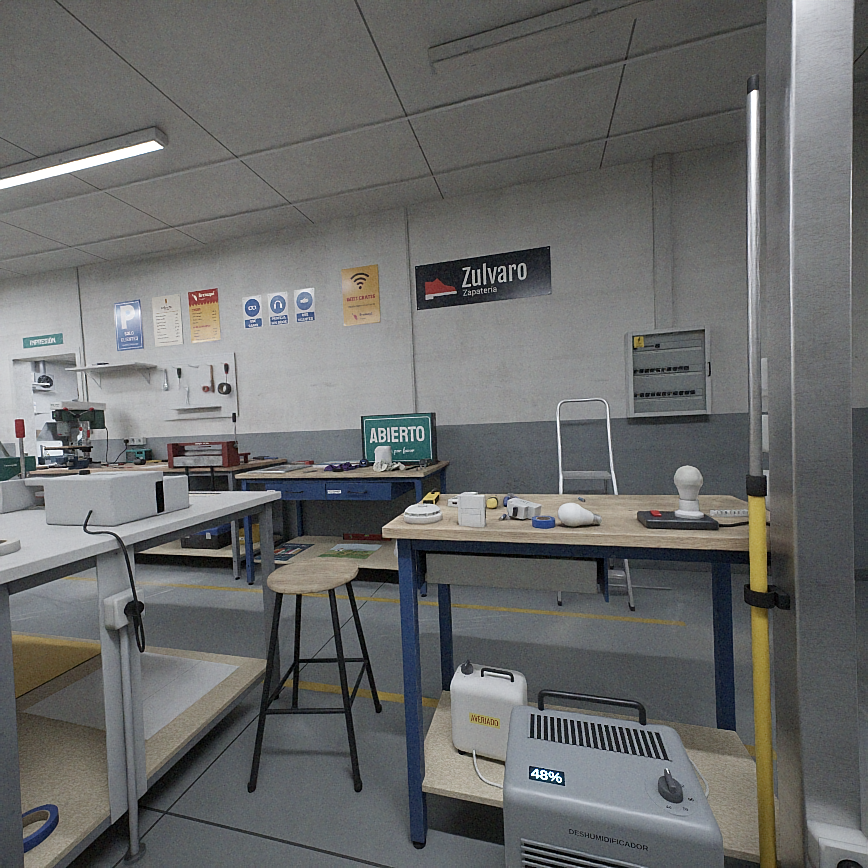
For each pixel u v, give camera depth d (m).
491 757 1.185
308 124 2.491
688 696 1.698
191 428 4.126
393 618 2.472
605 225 3.065
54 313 4.528
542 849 0.679
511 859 0.697
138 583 3.261
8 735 0.911
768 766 0.831
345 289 3.623
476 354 3.354
